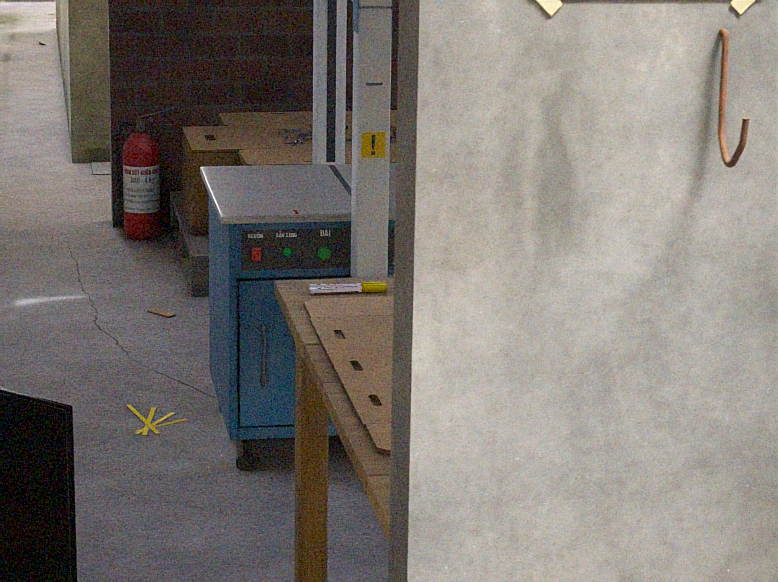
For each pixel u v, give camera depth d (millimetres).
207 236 6606
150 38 7136
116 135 7060
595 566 2311
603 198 2191
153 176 7078
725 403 2285
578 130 2164
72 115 8360
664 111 2176
